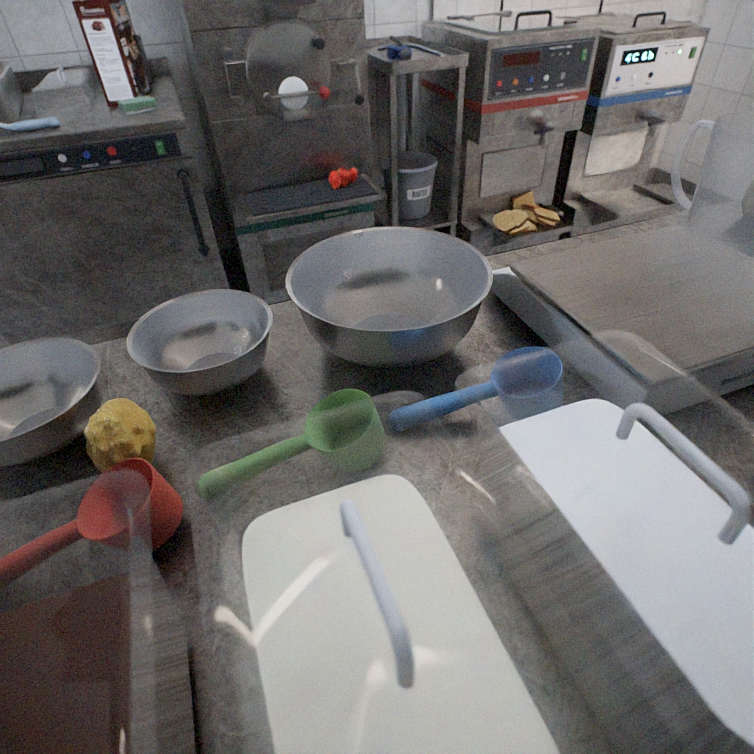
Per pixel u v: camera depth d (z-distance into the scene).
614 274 0.616
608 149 2.456
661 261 0.636
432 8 2.274
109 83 1.633
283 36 1.589
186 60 2.085
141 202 1.637
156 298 1.845
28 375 0.579
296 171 1.895
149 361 0.592
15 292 1.663
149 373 0.548
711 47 2.788
